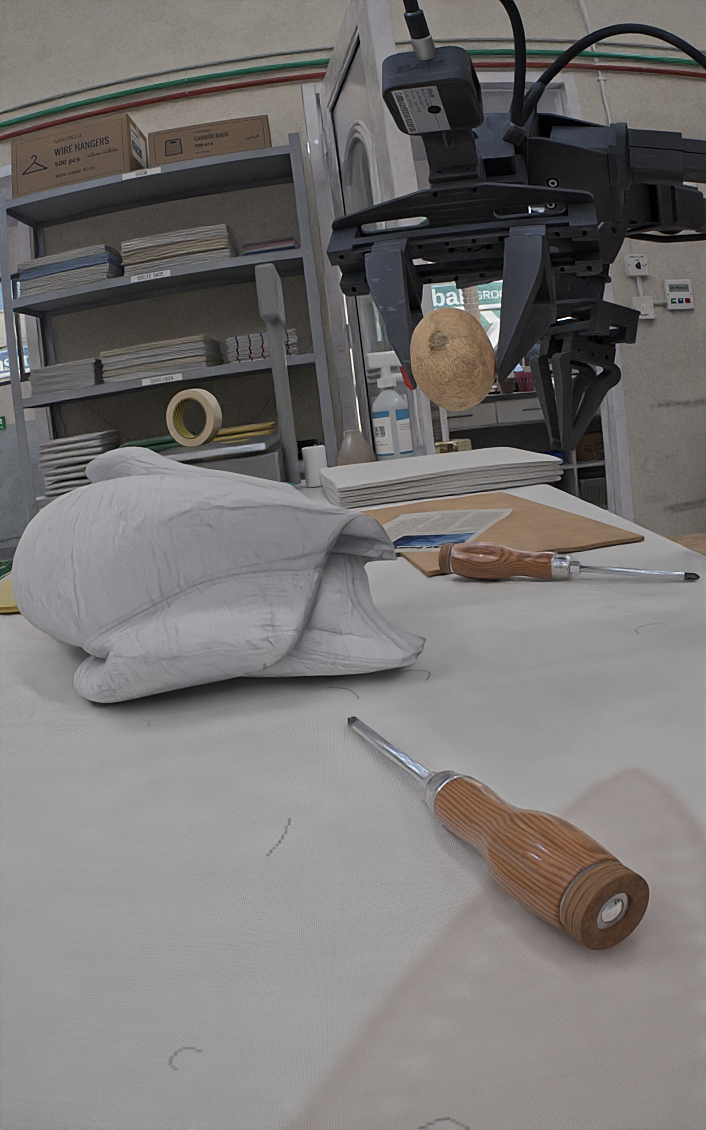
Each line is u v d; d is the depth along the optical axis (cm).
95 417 282.8
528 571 63.8
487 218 40.8
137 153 242.5
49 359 276.2
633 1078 15.1
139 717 44.6
